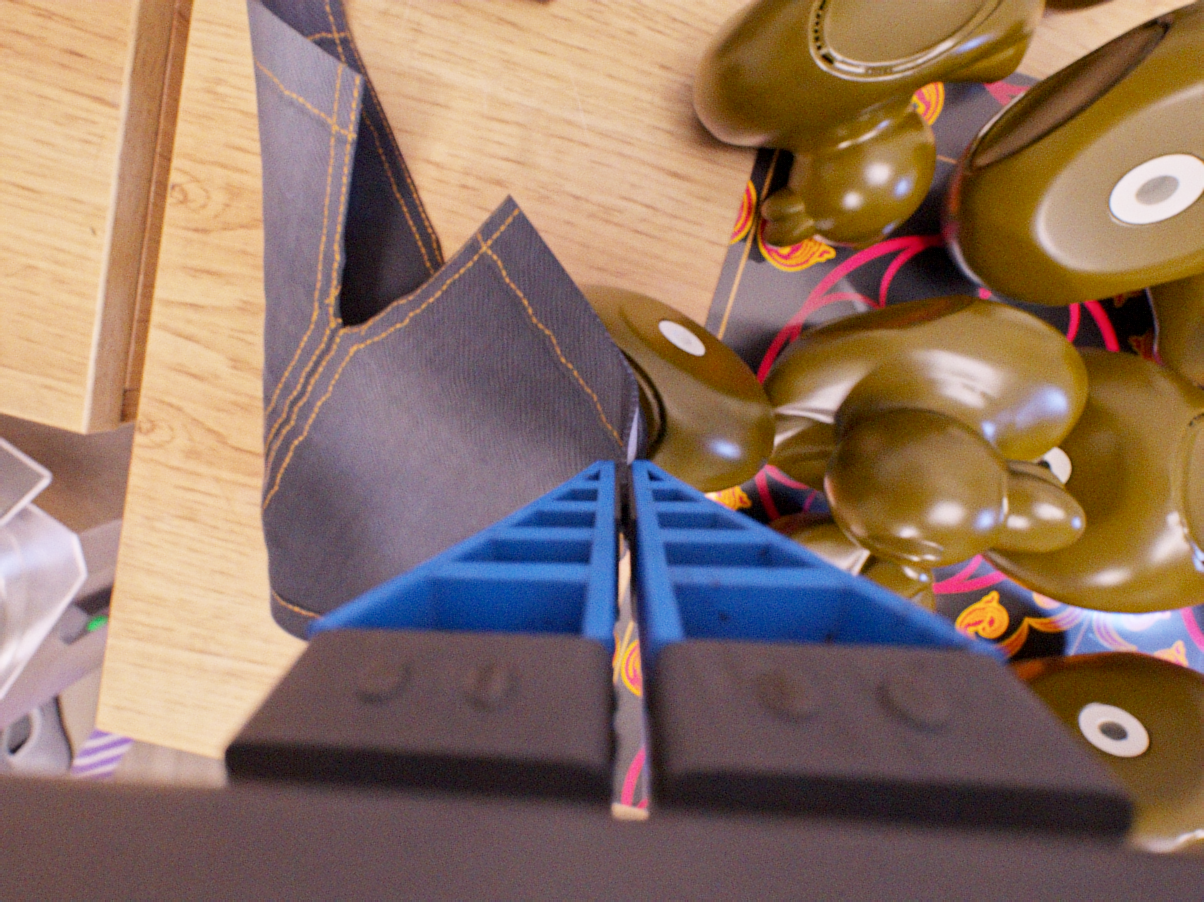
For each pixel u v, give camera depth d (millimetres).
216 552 208
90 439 777
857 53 120
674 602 51
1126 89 118
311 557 191
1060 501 109
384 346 154
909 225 186
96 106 182
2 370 196
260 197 186
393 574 198
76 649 760
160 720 220
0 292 192
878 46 120
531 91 180
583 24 177
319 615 199
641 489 87
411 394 156
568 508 79
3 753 1092
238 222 188
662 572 57
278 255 159
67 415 199
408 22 177
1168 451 132
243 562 208
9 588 621
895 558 126
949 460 115
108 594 713
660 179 185
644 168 184
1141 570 136
